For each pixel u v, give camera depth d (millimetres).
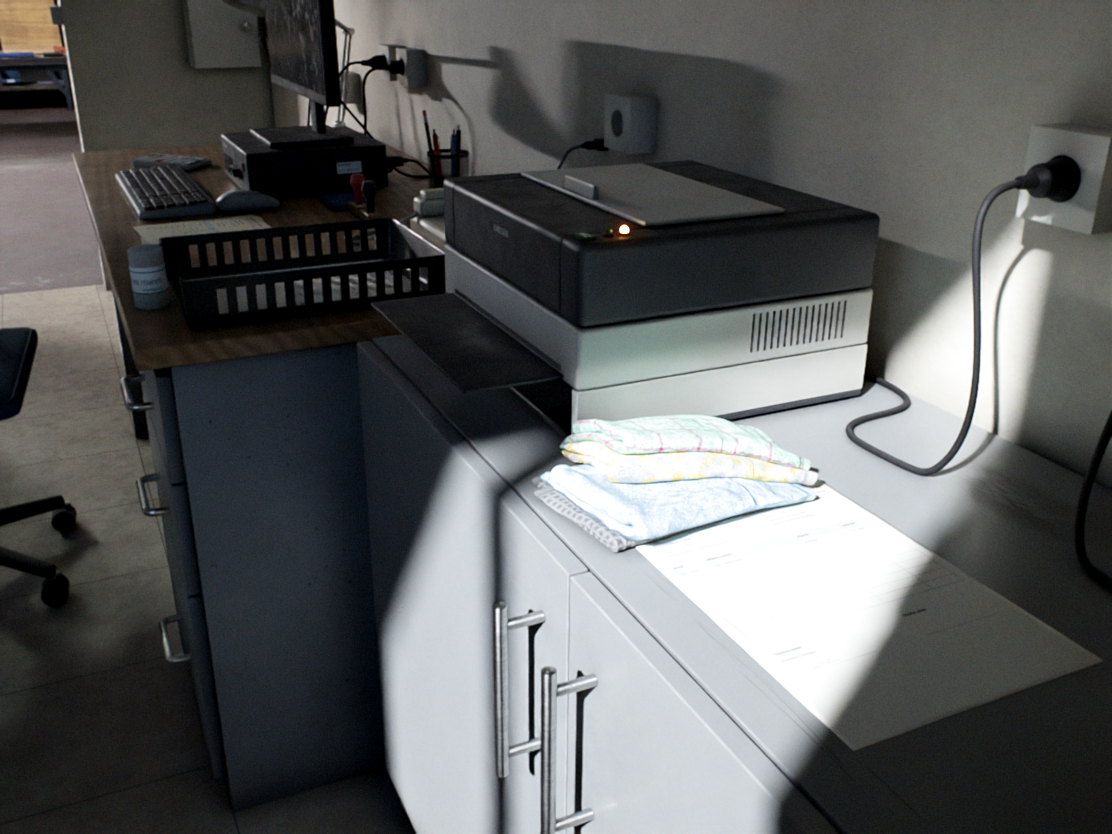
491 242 1113
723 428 948
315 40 1964
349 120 3142
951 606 765
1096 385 962
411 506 1188
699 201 1077
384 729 1516
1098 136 871
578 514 865
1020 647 719
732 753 622
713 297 1006
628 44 1616
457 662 1119
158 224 1865
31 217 5298
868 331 1228
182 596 1573
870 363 1234
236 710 1518
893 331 1190
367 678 1597
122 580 2173
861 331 1103
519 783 993
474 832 1164
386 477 1271
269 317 1364
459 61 2262
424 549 1167
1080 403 981
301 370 1381
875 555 831
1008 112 1002
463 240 1190
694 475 887
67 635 1993
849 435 1034
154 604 2092
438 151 2008
